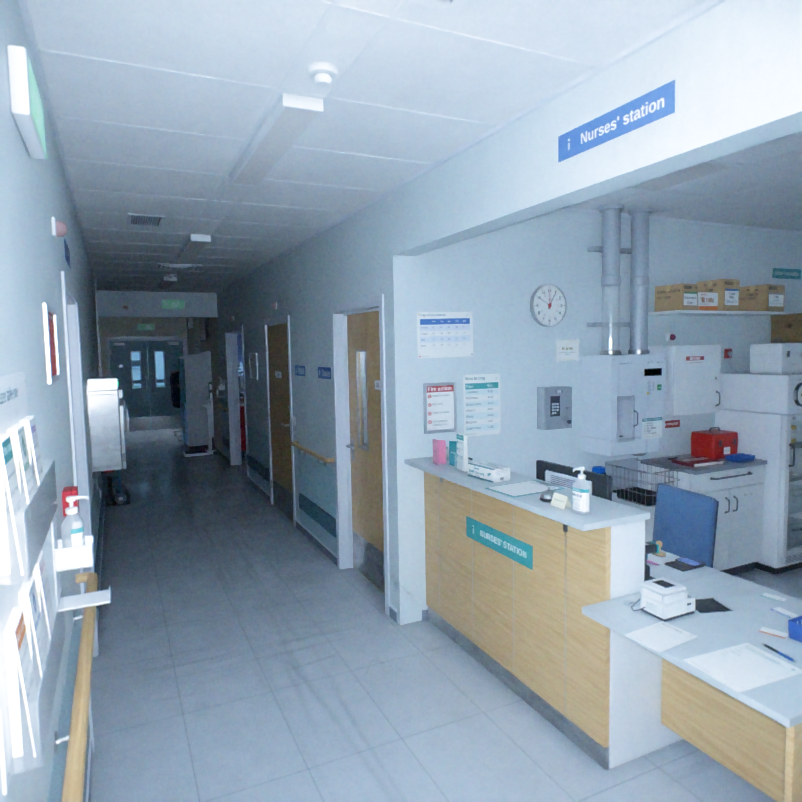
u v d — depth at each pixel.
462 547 3.596
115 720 3.023
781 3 1.581
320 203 4.103
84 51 1.984
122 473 9.246
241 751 2.771
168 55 2.021
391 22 1.838
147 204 4.042
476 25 1.868
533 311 4.262
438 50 2.021
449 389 4.045
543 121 2.454
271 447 7.136
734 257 5.164
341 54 2.036
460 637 3.689
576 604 2.708
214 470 9.346
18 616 1.012
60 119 2.553
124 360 14.047
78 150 2.946
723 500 4.547
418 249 3.616
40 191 1.962
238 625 4.045
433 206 3.313
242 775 2.614
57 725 1.628
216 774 2.623
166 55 2.021
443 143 2.943
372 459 4.576
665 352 4.613
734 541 4.631
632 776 2.564
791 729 1.748
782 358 4.725
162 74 2.158
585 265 4.480
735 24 1.698
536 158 2.506
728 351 5.194
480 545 3.413
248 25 1.844
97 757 2.748
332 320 4.889
